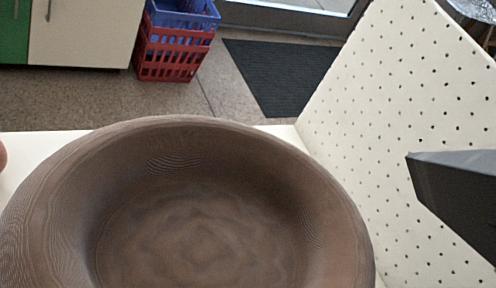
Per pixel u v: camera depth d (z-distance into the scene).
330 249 0.555
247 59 2.302
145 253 0.502
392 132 0.651
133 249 0.500
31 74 1.682
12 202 0.434
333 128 0.754
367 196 0.696
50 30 1.541
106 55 1.707
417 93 0.613
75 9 1.518
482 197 0.070
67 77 1.742
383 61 0.660
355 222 0.575
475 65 0.542
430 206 0.086
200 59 1.919
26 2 1.436
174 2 2.099
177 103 1.885
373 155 0.682
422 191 0.086
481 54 0.536
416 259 0.624
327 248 0.558
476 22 3.277
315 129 0.793
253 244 0.566
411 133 0.623
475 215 0.074
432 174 0.079
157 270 0.493
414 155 0.084
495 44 3.161
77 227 0.449
